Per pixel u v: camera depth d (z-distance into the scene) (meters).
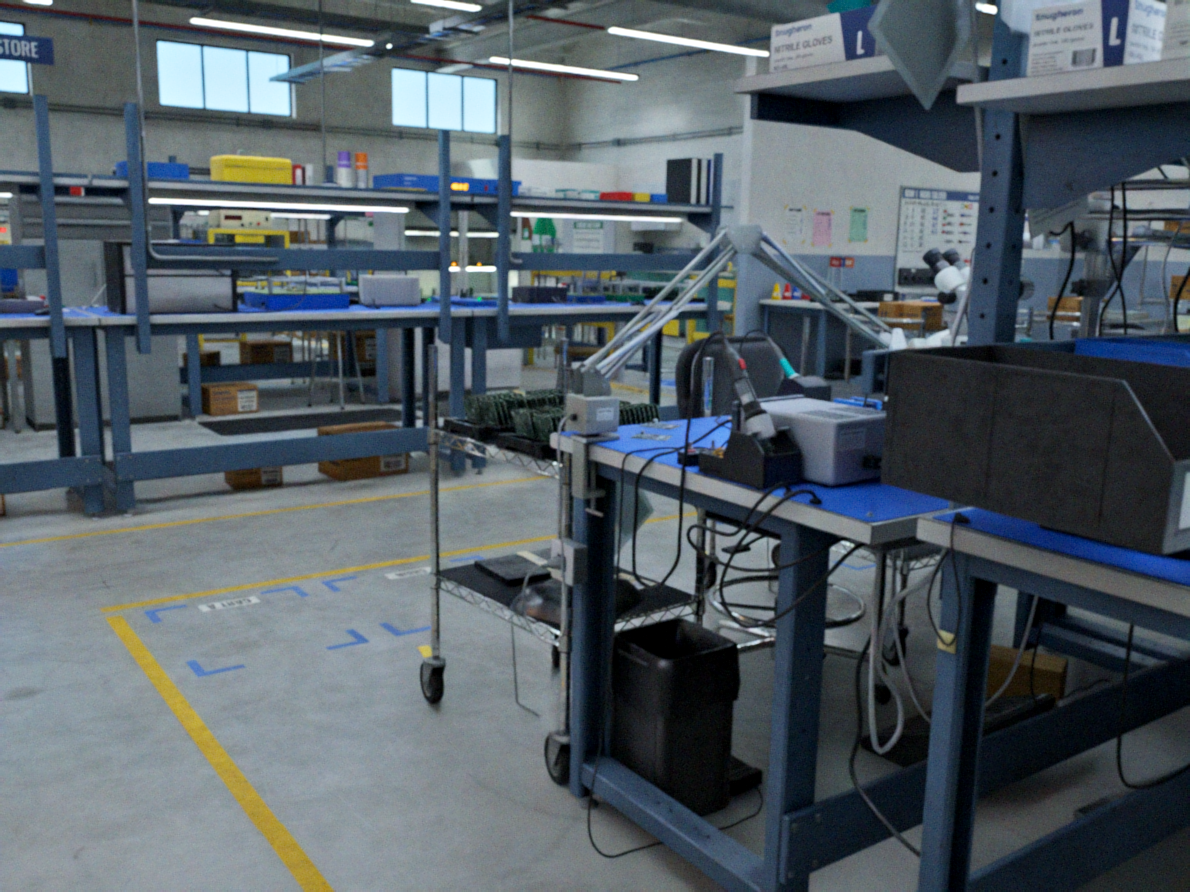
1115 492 1.161
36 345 6.877
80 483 4.817
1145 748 2.875
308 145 15.408
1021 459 1.250
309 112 15.338
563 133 17.777
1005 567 1.465
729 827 2.437
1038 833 2.445
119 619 3.658
